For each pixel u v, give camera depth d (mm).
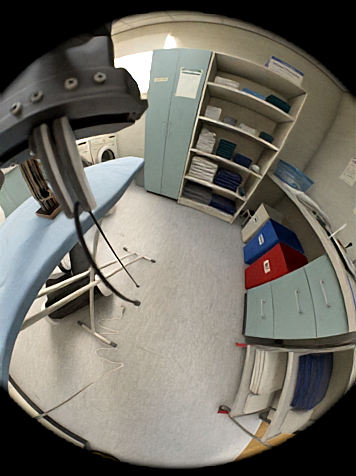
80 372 383
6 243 105
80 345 513
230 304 927
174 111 777
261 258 951
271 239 879
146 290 895
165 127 928
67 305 532
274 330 461
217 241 1382
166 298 885
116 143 1521
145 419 252
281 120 591
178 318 802
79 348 497
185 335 728
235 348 685
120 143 1512
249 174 1346
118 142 1502
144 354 597
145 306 816
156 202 1648
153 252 1130
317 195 727
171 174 1367
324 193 631
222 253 1279
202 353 652
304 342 437
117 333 649
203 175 1309
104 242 1087
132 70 602
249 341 722
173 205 1672
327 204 598
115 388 387
